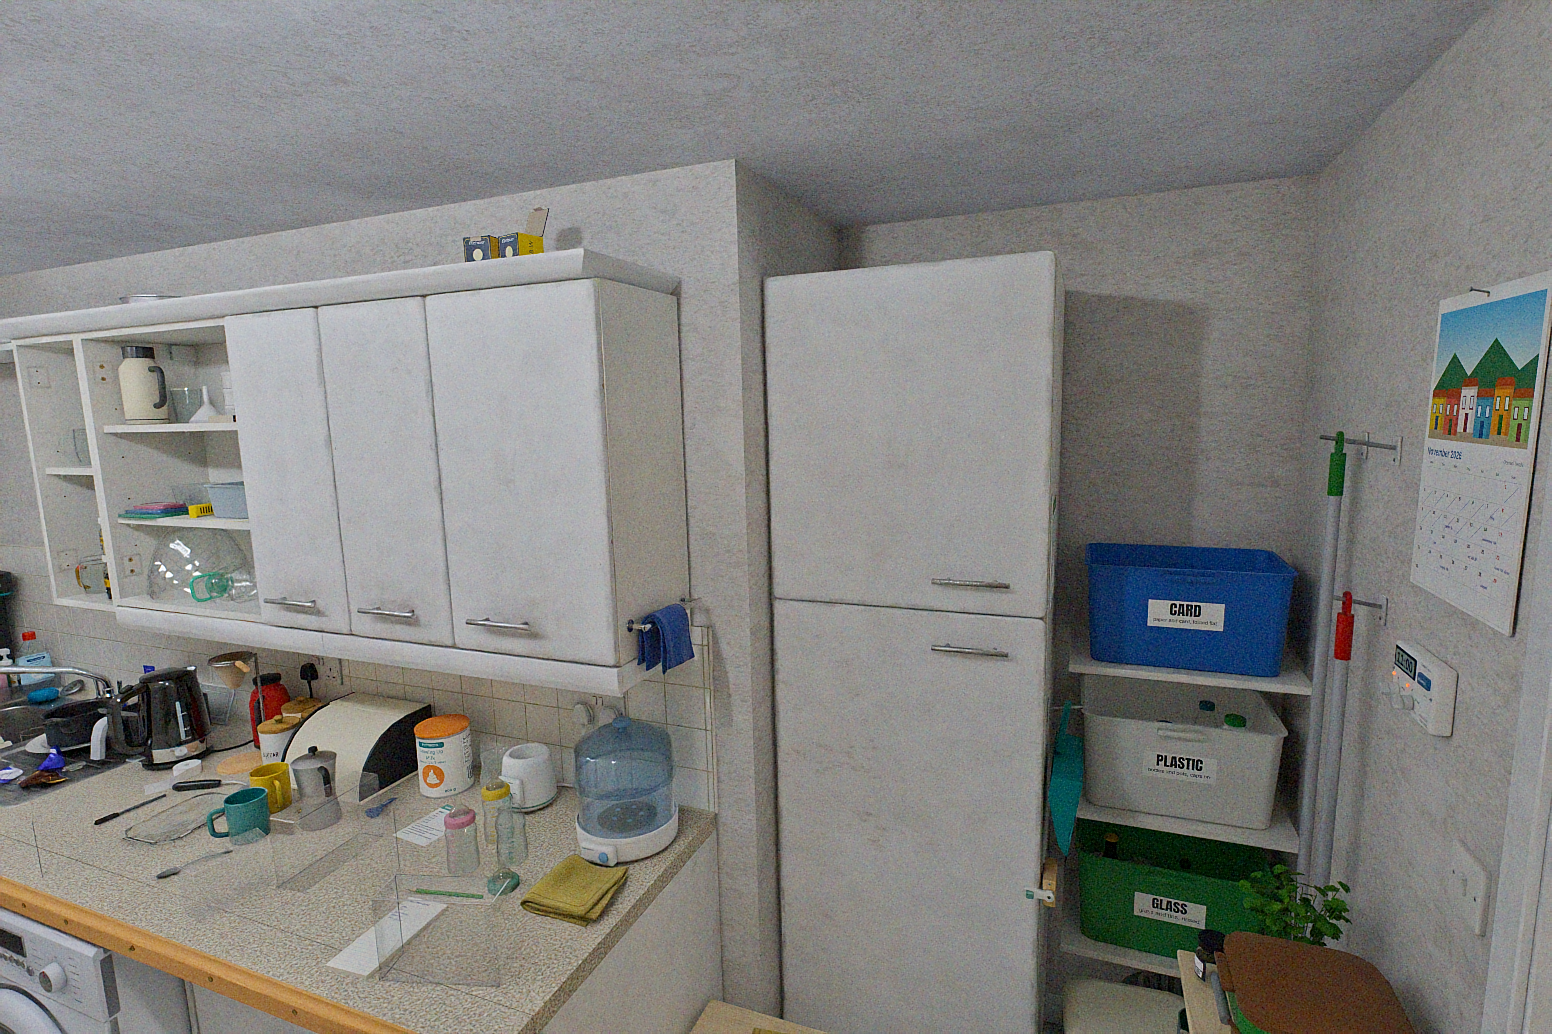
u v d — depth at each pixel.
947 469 1.568
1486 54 1.015
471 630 1.566
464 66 1.098
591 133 1.376
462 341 1.469
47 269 2.444
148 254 2.249
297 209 1.824
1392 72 1.203
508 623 1.490
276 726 2.015
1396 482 1.263
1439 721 1.049
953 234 2.062
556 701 1.899
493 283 1.414
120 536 2.048
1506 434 0.925
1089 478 2.021
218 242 2.130
